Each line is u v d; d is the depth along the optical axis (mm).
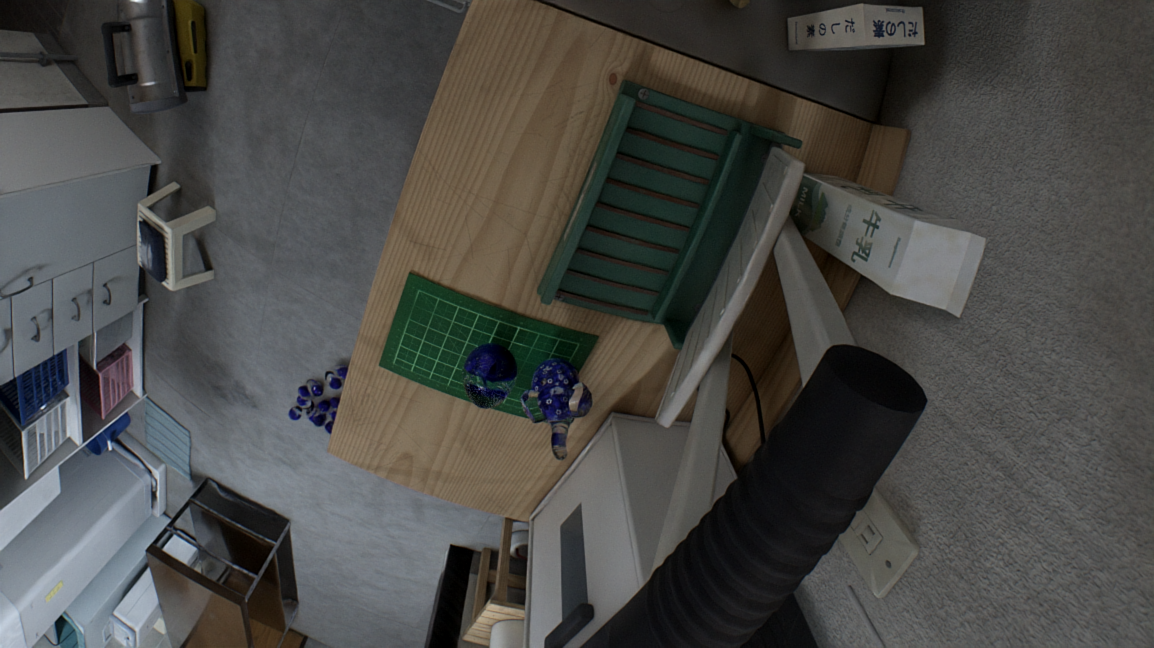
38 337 443
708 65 407
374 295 357
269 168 1161
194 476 788
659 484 219
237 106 1194
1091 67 147
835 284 328
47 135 739
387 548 792
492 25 411
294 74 1221
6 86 713
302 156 1174
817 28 354
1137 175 92
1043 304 117
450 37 1252
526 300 362
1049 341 99
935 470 108
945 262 174
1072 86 160
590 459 291
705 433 126
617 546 160
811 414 53
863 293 292
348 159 1179
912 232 203
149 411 848
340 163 1176
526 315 359
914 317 216
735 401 332
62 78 1027
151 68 922
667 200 370
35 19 1213
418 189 381
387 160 1183
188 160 1147
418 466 305
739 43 411
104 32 782
